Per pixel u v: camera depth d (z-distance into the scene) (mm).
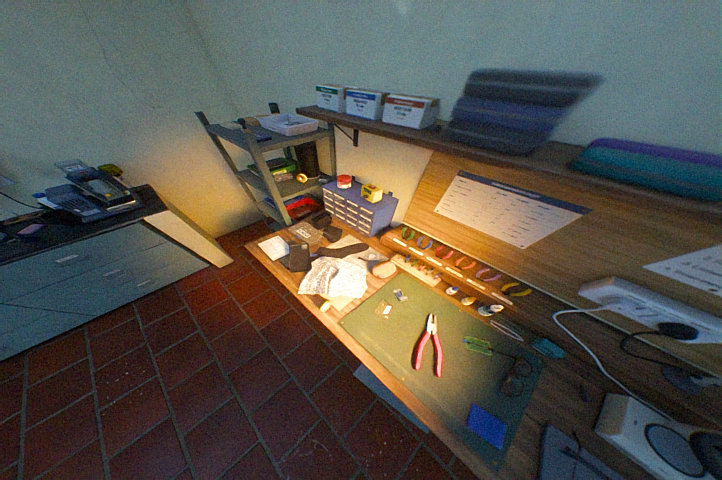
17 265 856
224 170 1496
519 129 303
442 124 471
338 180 826
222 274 1590
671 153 268
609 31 283
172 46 939
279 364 1141
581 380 524
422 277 725
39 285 957
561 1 292
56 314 1100
